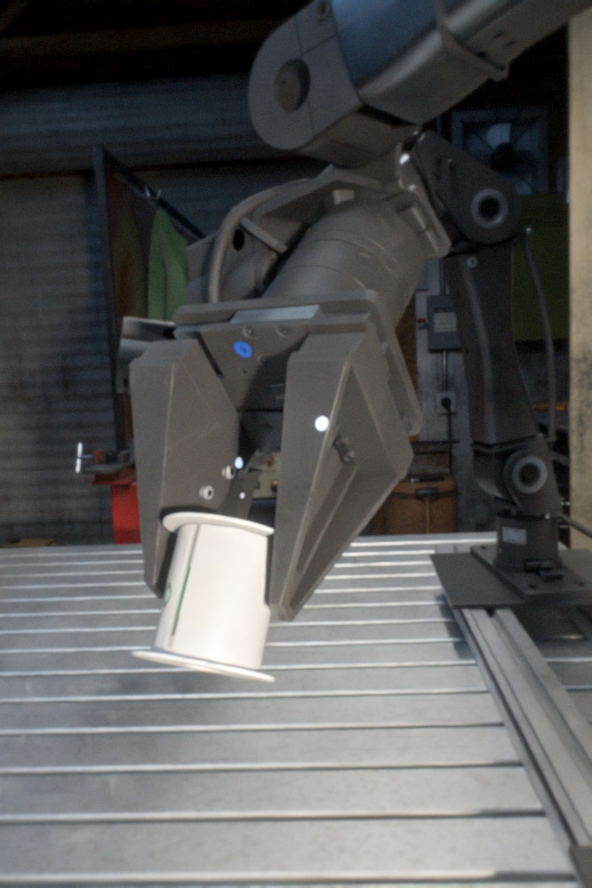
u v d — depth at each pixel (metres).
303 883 0.419
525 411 0.756
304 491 0.265
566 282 3.609
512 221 0.719
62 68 3.905
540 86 3.767
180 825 0.467
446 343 3.859
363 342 0.271
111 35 3.572
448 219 0.734
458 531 4.078
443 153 0.700
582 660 0.690
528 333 3.651
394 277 0.345
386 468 0.299
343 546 0.285
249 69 3.846
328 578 0.986
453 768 0.527
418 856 0.428
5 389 4.110
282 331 0.293
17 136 3.571
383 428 0.288
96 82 3.903
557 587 0.722
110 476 1.908
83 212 3.960
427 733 0.567
